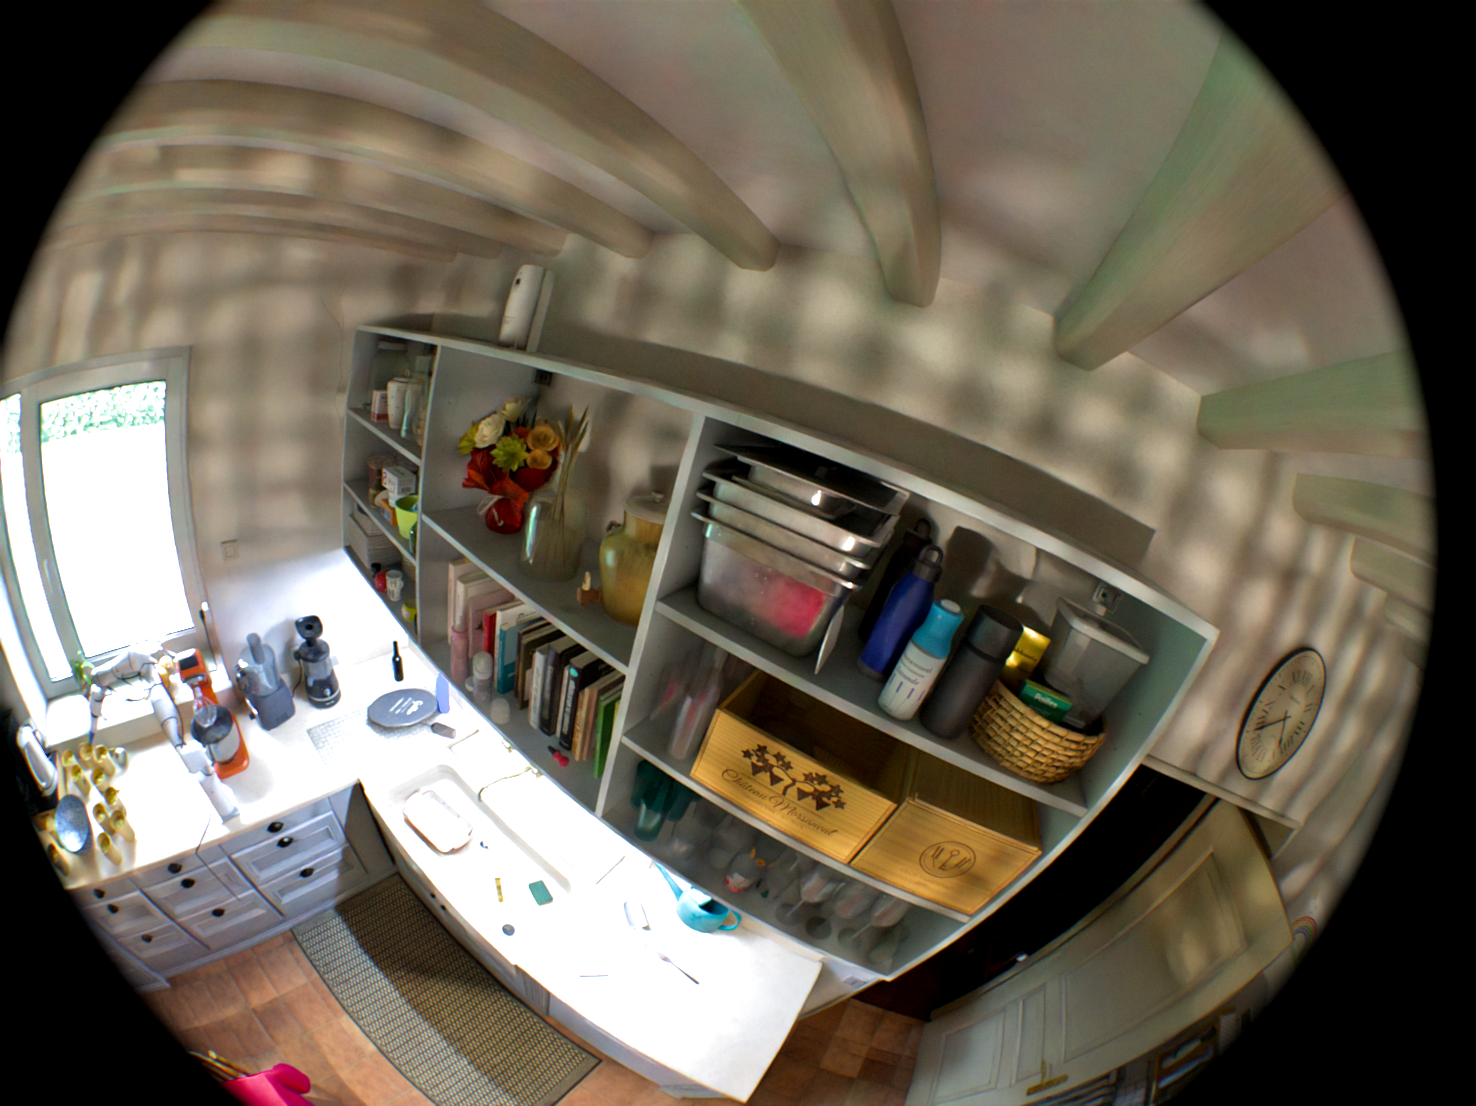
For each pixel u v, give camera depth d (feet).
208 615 3.275
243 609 3.780
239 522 3.514
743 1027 2.678
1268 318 0.550
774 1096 2.876
